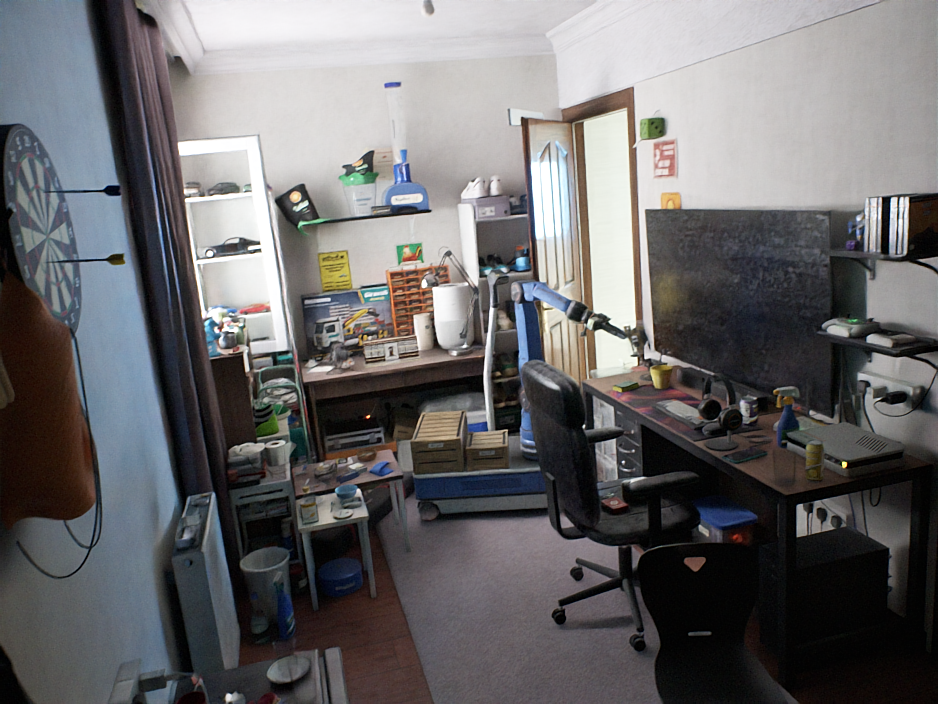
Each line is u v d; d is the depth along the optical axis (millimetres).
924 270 2399
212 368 3562
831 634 2571
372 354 4546
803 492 2346
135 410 2302
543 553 3549
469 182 4774
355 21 3975
